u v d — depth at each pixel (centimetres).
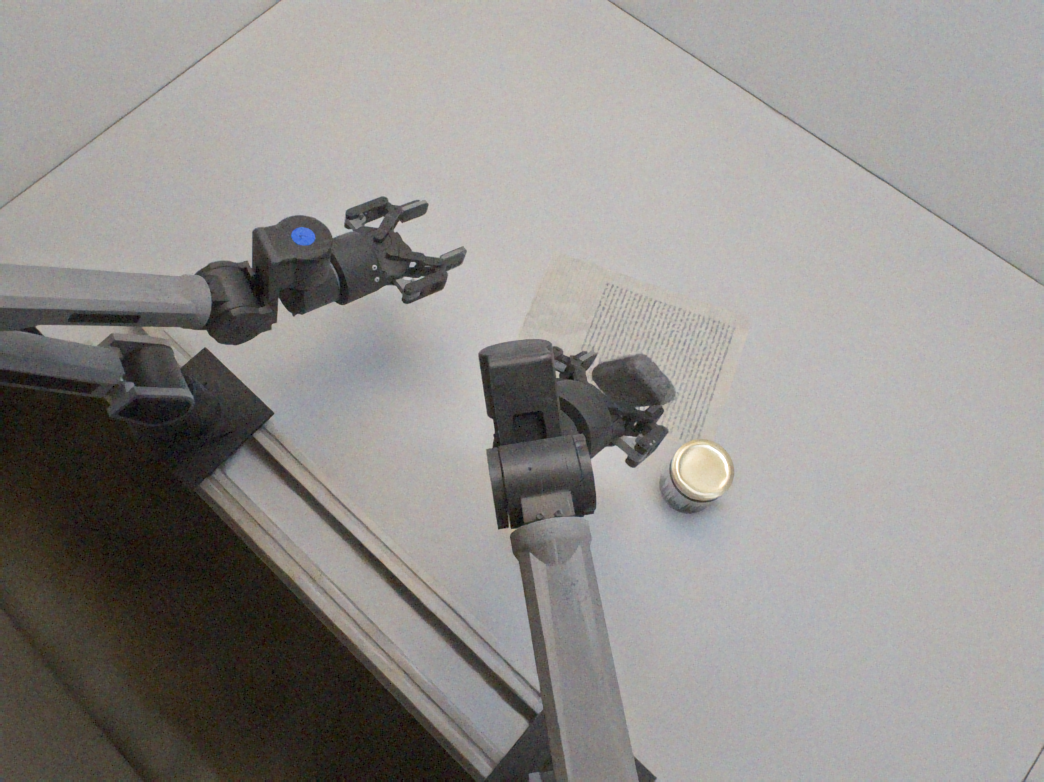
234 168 114.7
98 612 165.5
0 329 62.8
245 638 163.6
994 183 101.5
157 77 118.2
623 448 68.4
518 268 108.6
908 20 93.6
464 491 96.9
